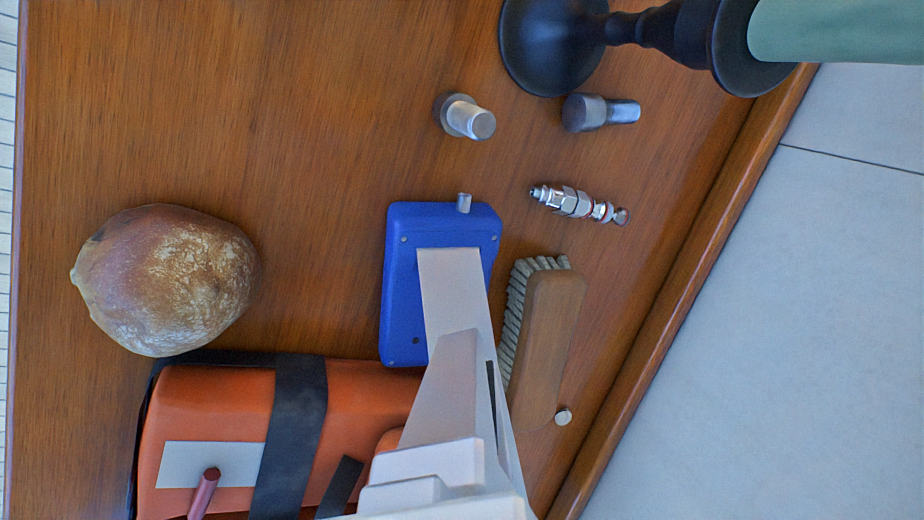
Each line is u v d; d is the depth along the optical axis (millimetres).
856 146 368
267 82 290
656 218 451
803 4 163
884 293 336
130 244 258
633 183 424
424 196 357
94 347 317
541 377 414
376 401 357
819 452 354
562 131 376
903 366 319
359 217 346
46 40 246
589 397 526
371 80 310
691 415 455
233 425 314
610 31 268
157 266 259
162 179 291
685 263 467
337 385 354
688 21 203
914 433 308
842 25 152
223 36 272
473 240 347
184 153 289
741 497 399
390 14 298
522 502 71
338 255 352
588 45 326
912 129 338
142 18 256
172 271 261
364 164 331
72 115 263
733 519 402
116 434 347
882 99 358
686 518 440
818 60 169
